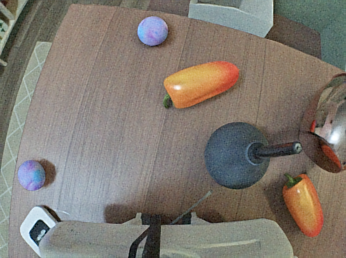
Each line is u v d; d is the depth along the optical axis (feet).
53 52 0.895
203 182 0.832
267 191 0.830
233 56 0.902
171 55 0.897
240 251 0.484
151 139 0.850
